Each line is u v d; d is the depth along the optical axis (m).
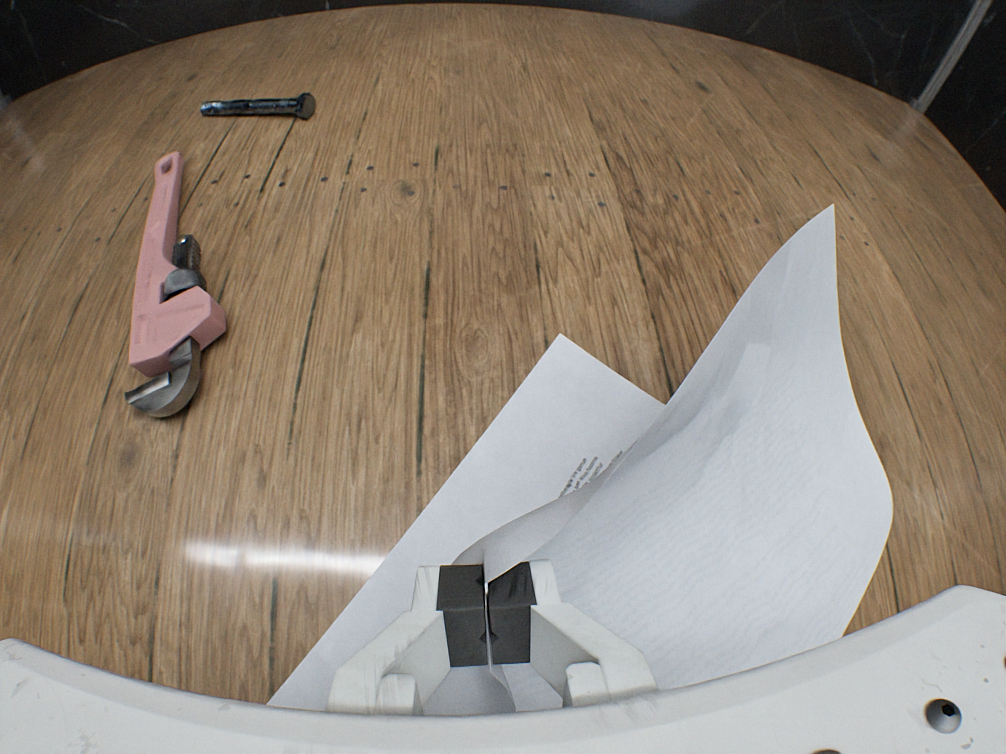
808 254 0.153
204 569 0.188
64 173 0.342
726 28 0.546
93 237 0.293
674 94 0.425
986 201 0.448
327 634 0.179
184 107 0.390
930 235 0.361
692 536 0.157
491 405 0.240
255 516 0.204
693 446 0.141
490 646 0.092
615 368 0.254
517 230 0.301
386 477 0.218
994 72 0.382
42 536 0.182
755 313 0.132
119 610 0.171
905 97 0.578
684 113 0.404
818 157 0.398
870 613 0.186
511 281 0.279
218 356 0.245
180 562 0.188
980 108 0.441
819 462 0.178
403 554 0.199
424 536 0.203
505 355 0.254
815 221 0.150
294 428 0.227
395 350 0.252
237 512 0.204
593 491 0.089
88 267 0.277
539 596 0.083
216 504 0.205
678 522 0.154
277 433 0.225
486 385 0.245
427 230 0.297
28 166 0.357
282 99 0.355
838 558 0.164
